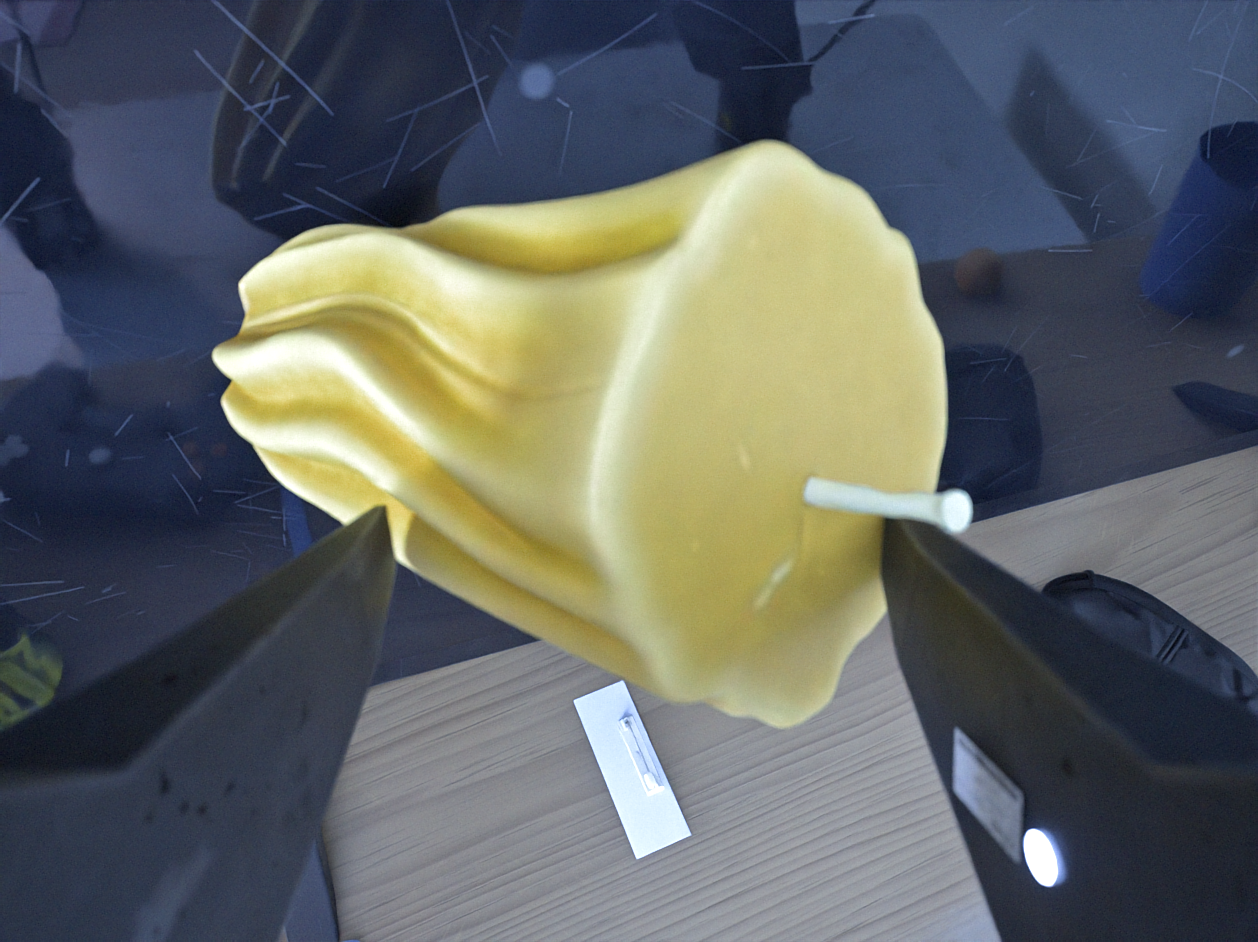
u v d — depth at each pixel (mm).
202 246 195
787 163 96
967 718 101
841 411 113
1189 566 465
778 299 100
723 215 91
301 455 154
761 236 96
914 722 418
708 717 421
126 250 191
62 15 154
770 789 401
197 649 89
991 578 102
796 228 99
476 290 111
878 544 126
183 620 299
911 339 121
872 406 118
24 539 249
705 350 93
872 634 445
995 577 103
